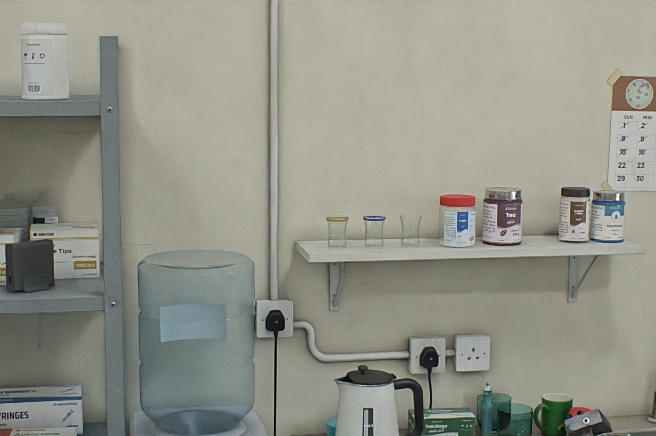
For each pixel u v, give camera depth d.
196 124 2.722
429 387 2.878
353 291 2.853
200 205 2.750
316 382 2.866
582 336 2.991
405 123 2.821
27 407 2.575
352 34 2.766
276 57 2.720
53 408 2.588
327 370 2.868
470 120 2.853
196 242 2.760
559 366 2.990
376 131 2.810
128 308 2.750
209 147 2.736
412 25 2.792
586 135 2.918
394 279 2.870
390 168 2.829
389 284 2.869
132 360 2.769
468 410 2.853
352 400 2.581
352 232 2.832
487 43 2.835
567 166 2.919
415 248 2.706
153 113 2.699
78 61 2.650
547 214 2.926
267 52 2.732
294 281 2.821
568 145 2.912
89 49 2.651
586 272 2.871
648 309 3.018
